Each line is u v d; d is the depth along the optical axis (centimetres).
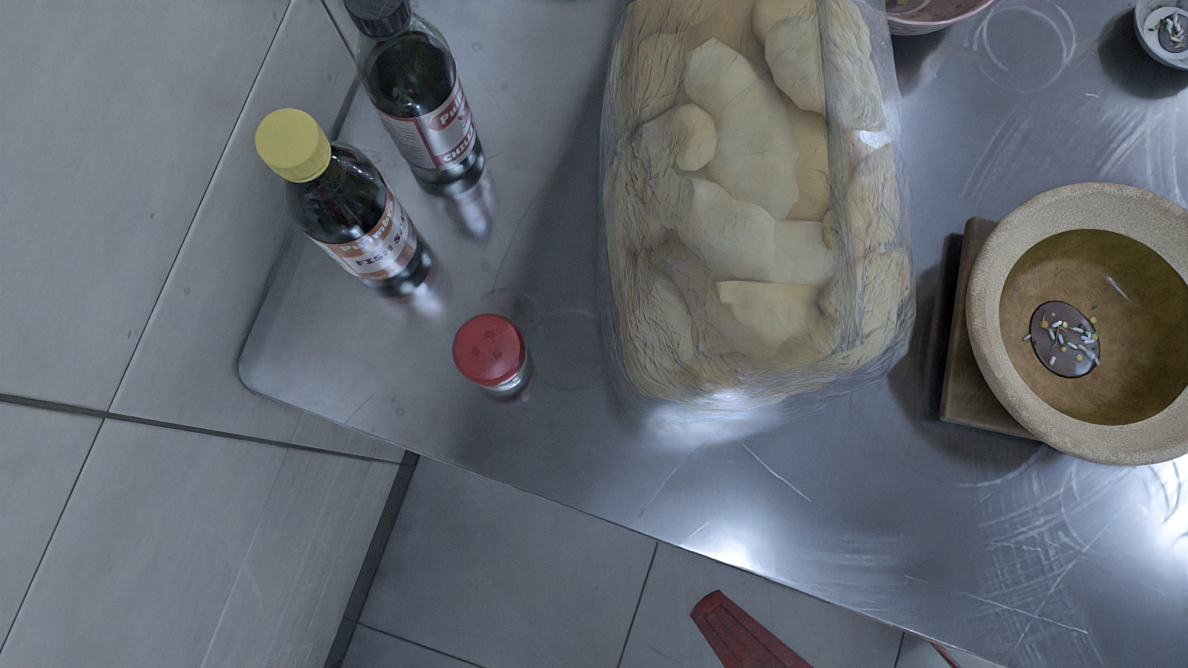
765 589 131.3
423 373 61.2
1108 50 66.2
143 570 59.8
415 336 61.7
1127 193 55.2
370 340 61.7
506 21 66.3
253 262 60.7
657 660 129.3
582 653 129.4
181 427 58.8
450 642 129.6
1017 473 60.3
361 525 114.0
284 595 91.9
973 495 60.0
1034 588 58.9
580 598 130.9
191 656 72.9
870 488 60.0
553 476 60.0
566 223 63.4
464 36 66.0
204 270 54.7
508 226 63.3
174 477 59.8
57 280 41.8
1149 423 54.2
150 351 51.7
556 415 60.8
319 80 61.5
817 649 129.7
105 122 41.5
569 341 61.8
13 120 36.0
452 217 63.4
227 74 50.1
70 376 45.2
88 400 47.3
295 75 57.9
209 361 59.2
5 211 37.2
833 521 59.6
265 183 58.7
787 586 58.9
